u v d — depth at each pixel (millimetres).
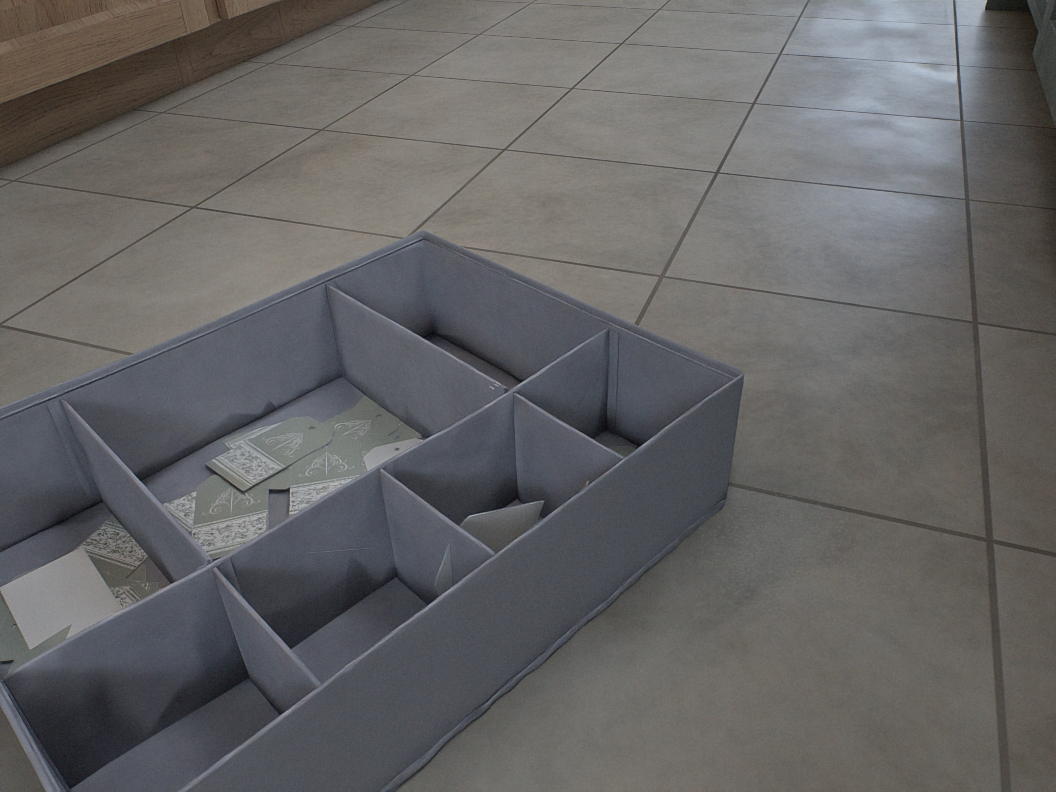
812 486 647
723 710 495
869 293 878
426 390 665
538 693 508
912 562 583
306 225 1051
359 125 1348
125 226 1064
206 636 481
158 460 672
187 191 1150
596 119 1339
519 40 1747
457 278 765
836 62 1554
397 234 1023
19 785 471
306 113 1404
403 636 415
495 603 462
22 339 852
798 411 722
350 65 1631
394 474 534
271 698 493
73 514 638
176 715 493
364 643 536
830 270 920
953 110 1325
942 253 944
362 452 682
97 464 589
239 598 445
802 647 529
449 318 802
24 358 824
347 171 1192
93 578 574
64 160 1259
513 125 1327
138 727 478
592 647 534
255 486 651
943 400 728
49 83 1183
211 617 478
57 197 1146
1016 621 540
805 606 555
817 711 493
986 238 970
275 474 663
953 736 478
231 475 659
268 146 1282
